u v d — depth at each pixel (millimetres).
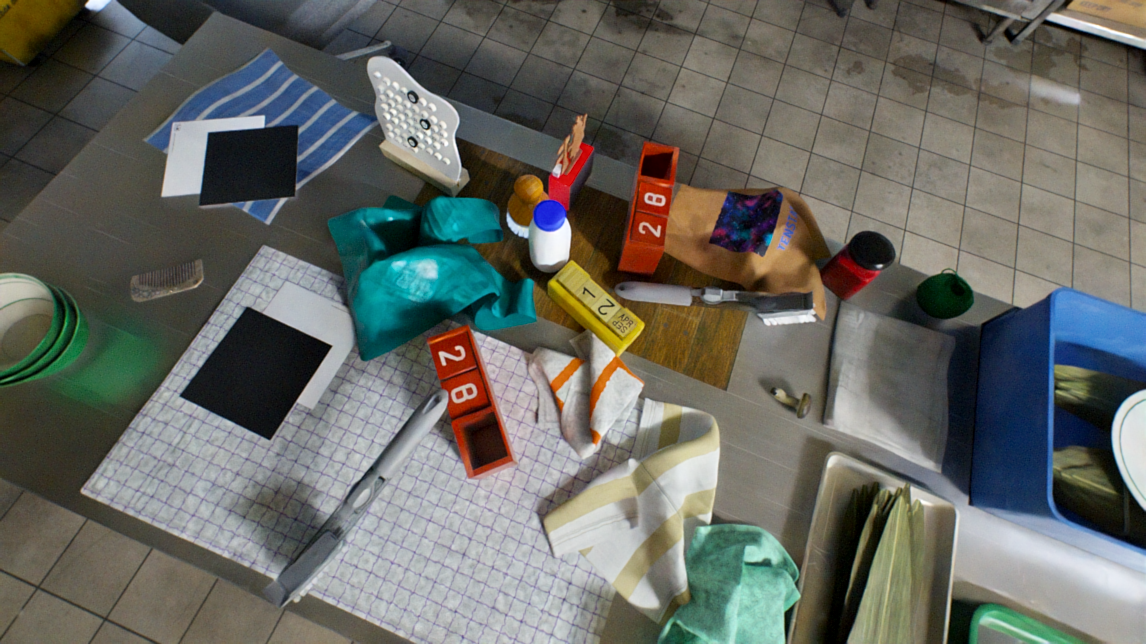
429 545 649
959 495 715
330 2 1391
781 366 768
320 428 692
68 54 1896
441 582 635
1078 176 1971
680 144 1917
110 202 800
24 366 633
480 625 621
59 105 1814
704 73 2053
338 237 733
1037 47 2214
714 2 2203
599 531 662
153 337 728
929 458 726
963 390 771
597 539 660
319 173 842
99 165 823
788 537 682
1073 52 2215
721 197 868
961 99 2081
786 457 719
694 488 687
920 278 837
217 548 634
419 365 732
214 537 639
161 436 677
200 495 655
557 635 622
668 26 2136
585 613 632
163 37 1952
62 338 652
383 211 749
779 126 1977
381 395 713
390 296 690
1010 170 1963
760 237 810
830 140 1966
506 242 816
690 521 674
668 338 773
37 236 773
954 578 676
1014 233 1859
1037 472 618
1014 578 681
